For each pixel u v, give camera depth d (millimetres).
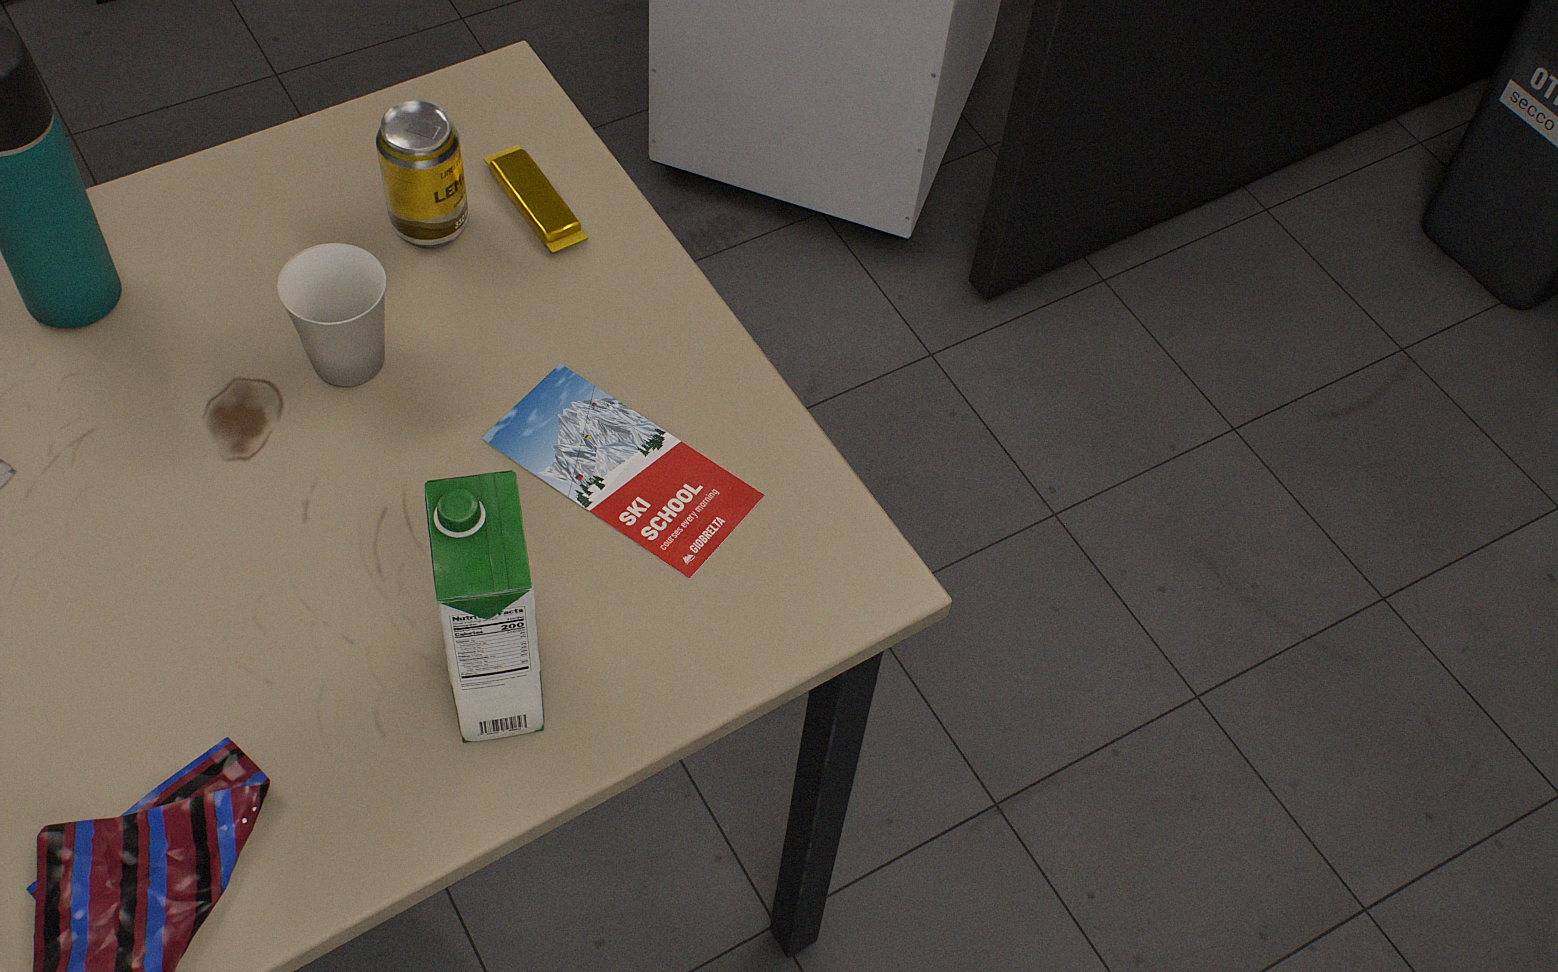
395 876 1159
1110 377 2405
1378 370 2443
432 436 1364
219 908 1140
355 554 1298
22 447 1333
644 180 2561
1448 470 2350
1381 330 2485
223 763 1193
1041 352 2423
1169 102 2331
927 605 1305
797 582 1309
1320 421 2384
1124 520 2269
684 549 1316
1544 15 2260
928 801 2023
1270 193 2628
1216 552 2250
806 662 1270
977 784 2040
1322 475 2332
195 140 2542
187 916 1118
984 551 2227
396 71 2653
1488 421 2403
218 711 1219
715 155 2468
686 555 1313
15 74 1213
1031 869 1984
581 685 1248
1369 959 1954
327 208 1492
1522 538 2294
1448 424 2395
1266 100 2468
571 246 1487
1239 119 2467
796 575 1313
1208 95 2372
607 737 1226
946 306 2460
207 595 1270
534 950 1894
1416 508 2311
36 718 1208
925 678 2116
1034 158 2253
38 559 1279
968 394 2372
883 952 1918
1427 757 2102
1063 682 2125
